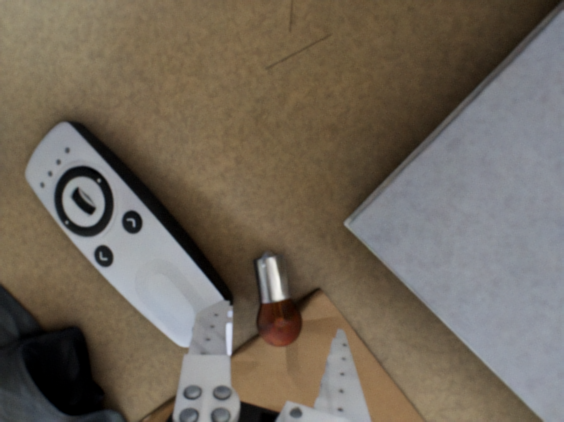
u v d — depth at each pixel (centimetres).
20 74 28.2
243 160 24.8
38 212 29.2
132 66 26.0
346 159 23.3
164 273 24.7
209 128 25.2
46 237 29.3
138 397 28.8
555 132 17.0
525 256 17.8
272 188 24.6
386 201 19.0
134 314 28.1
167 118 25.8
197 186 25.8
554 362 18.0
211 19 24.4
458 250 18.5
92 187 25.2
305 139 23.7
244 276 25.7
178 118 25.6
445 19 21.2
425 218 18.7
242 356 26.2
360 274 23.8
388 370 24.0
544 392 18.2
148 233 24.6
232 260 25.8
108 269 25.7
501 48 20.7
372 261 23.6
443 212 18.5
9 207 29.8
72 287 29.2
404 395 24.0
